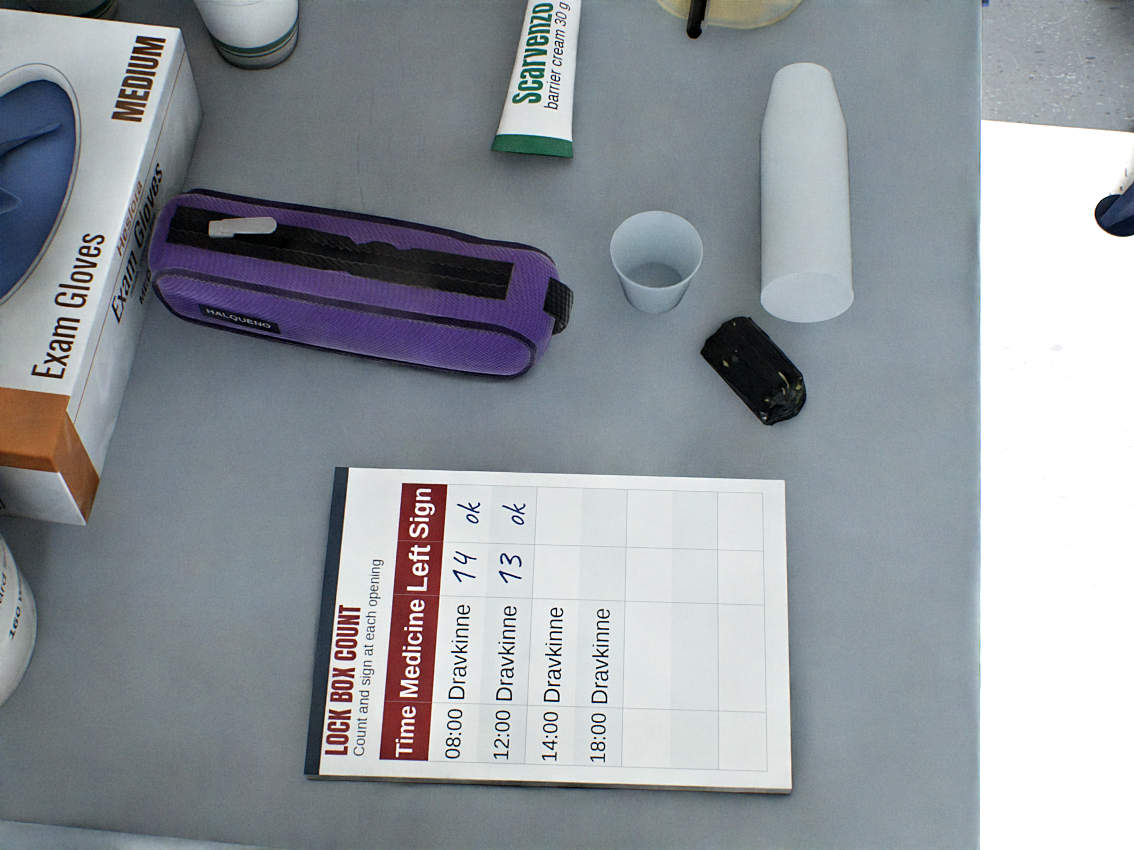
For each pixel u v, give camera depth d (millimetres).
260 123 988
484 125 988
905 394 914
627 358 922
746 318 913
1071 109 2298
